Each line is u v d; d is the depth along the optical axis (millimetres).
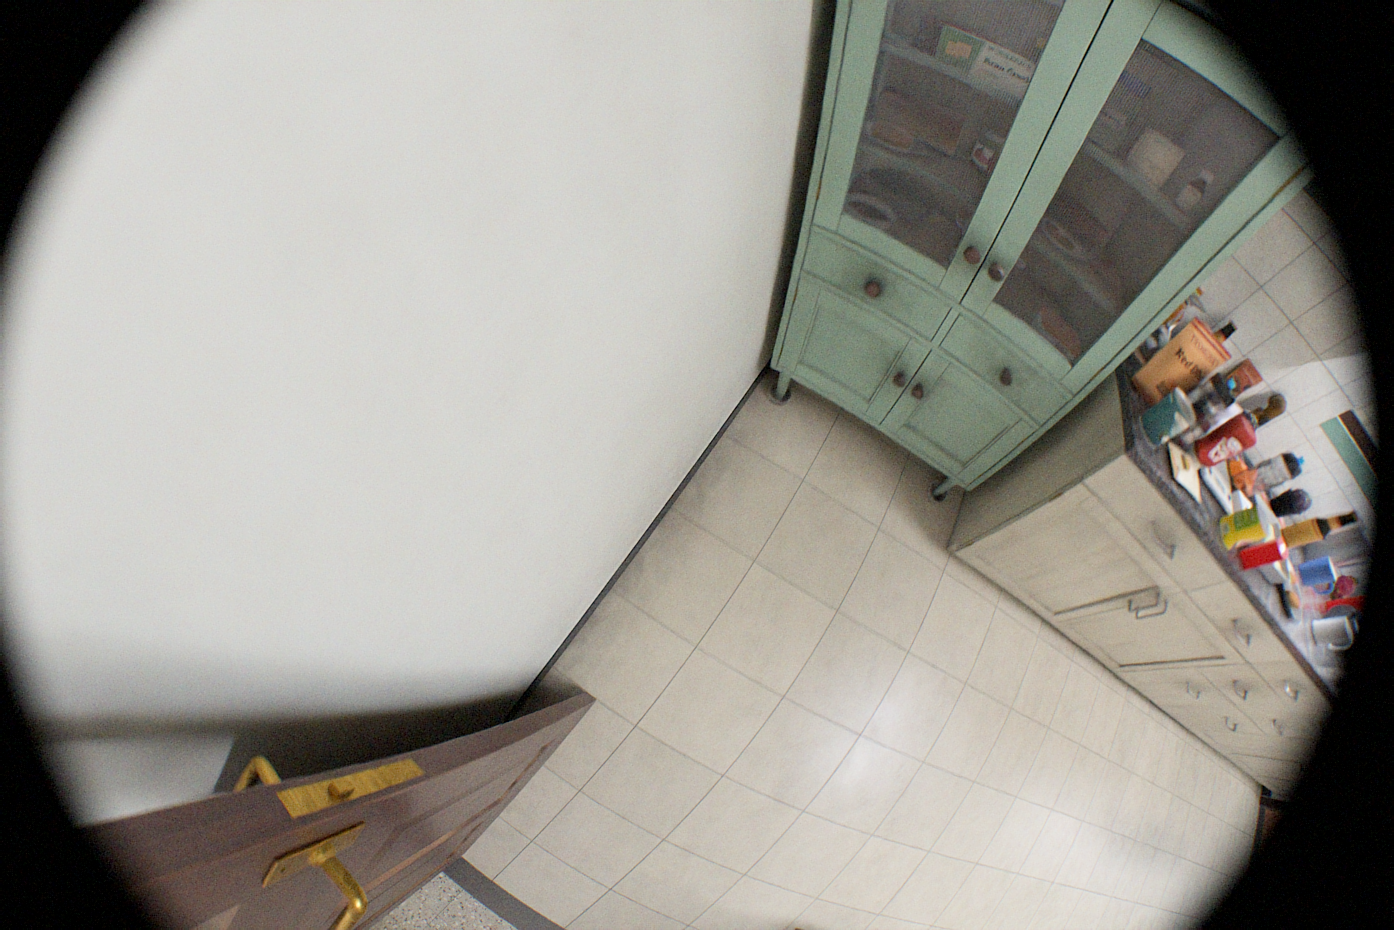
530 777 878
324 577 260
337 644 296
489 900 668
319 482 228
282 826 88
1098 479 497
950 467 1042
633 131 307
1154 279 269
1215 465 296
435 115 154
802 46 387
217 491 138
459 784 346
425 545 387
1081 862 468
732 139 444
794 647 1090
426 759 289
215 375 116
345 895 96
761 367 1375
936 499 1248
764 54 347
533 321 373
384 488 300
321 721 286
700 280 632
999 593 1089
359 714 358
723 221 576
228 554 155
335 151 117
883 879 678
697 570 1199
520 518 548
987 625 1048
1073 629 842
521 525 560
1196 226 163
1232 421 240
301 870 98
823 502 1269
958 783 809
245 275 110
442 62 127
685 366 784
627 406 663
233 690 162
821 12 344
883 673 1030
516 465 479
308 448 208
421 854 366
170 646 104
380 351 236
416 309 247
